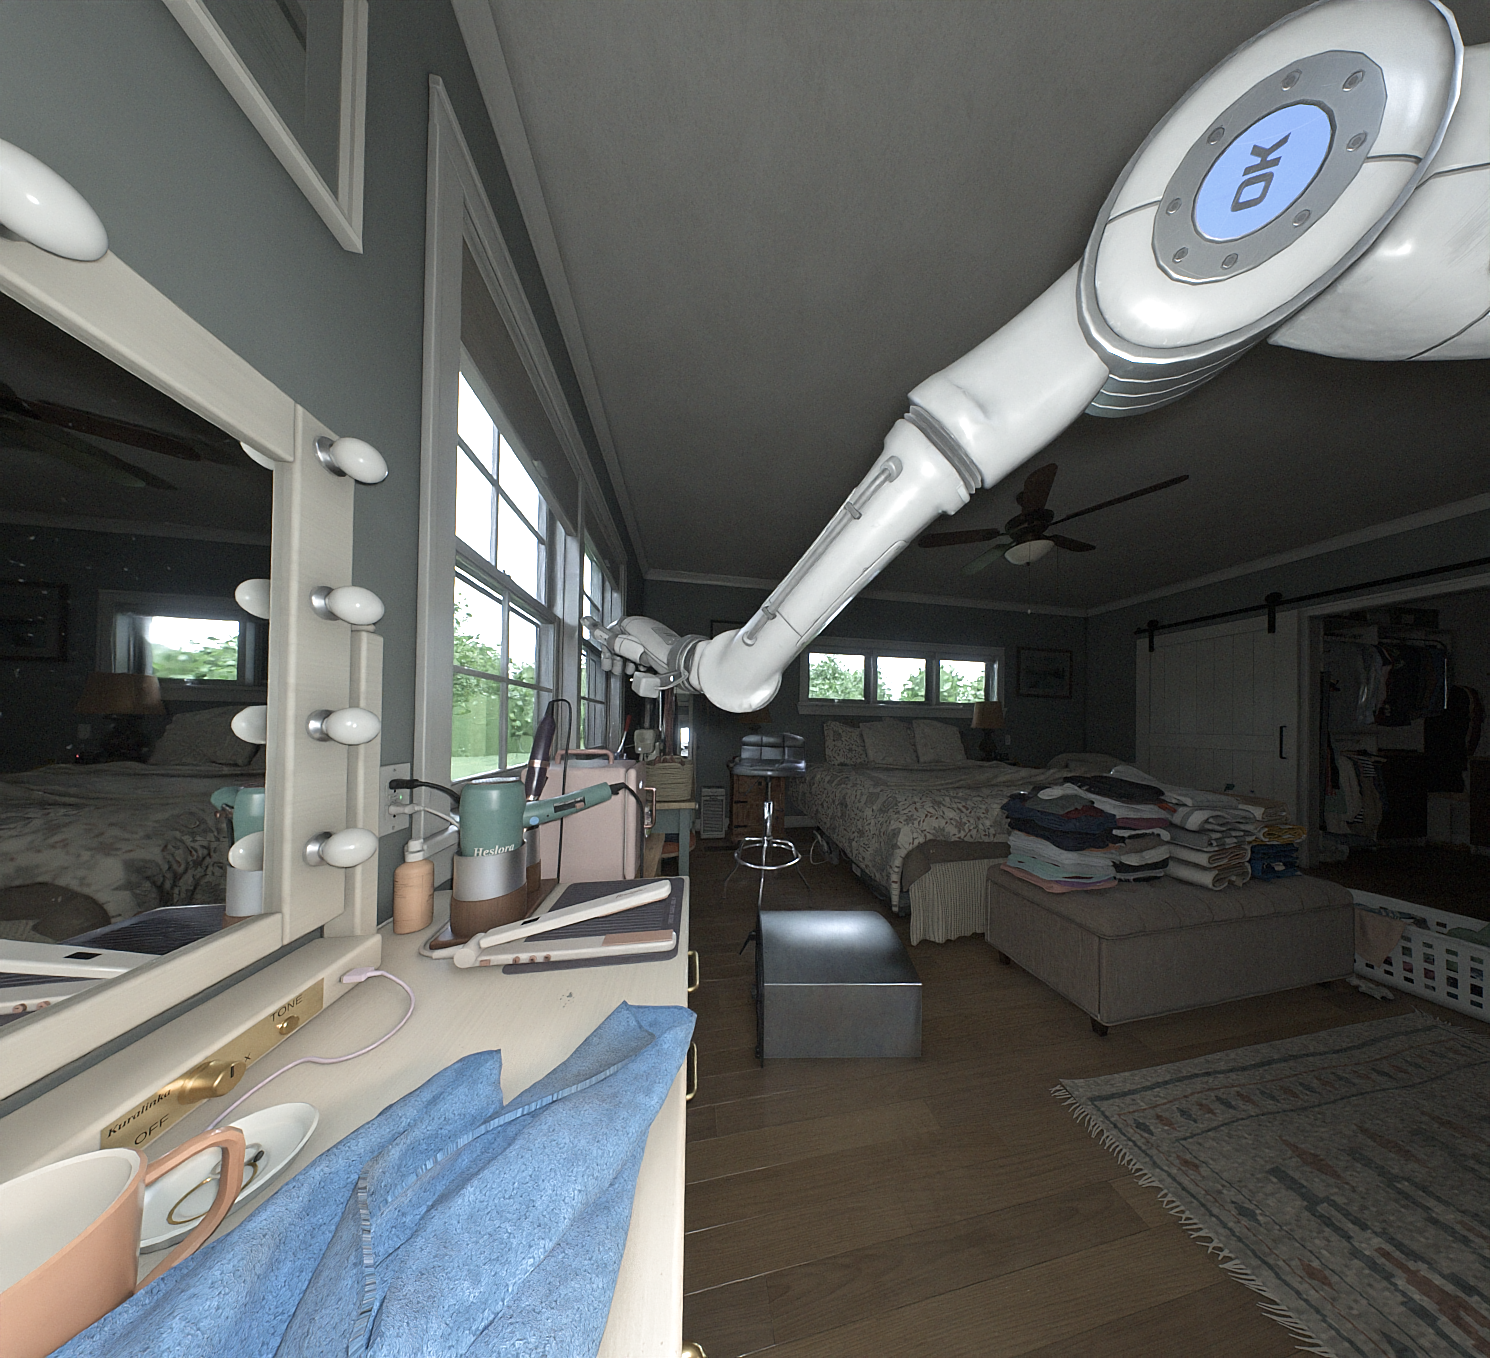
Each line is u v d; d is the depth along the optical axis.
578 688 1.591
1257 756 3.106
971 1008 1.381
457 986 0.434
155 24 0.329
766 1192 0.828
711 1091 1.053
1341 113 0.118
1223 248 0.136
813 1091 1.058
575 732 1.572
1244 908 1.353
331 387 0.492
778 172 0.979
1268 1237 0.763
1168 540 2.832
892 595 4.003
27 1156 0.225
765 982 1.169
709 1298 0.674
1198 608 3.521
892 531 0.237
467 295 0.799
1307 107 0.120
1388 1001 1.452
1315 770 2.891
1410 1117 1.008
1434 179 0.122
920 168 0.968
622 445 1.951
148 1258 0.213
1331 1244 0.754
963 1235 0.763
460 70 0.743
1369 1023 1.334
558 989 0.432
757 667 0.318
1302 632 2.909
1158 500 2.344
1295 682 2.911
